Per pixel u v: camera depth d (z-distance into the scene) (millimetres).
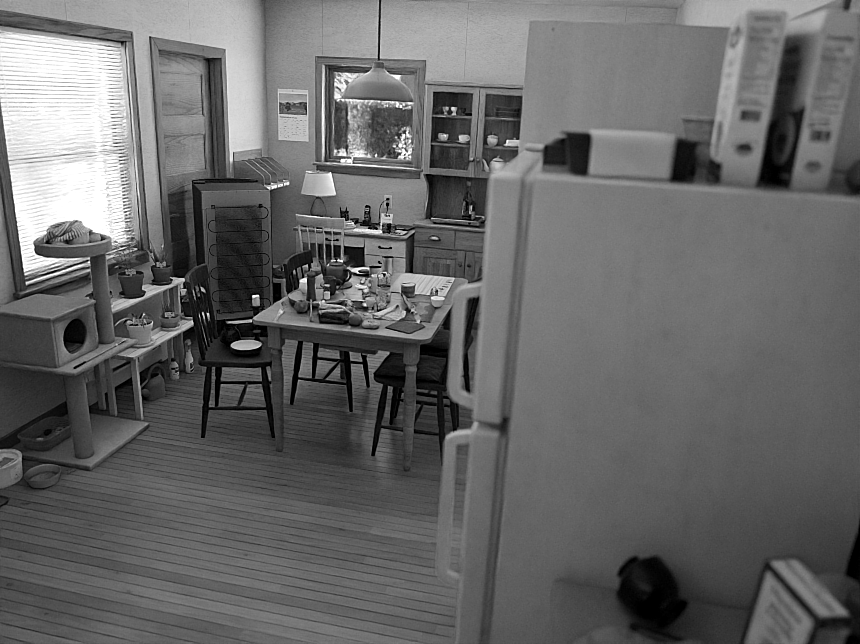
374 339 3280
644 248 1161
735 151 1172
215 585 2590
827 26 1078
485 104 5226
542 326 1240
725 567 1311
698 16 4023
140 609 2446
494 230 1204
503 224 1198
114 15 3856
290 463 3485
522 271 1227
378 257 5581
